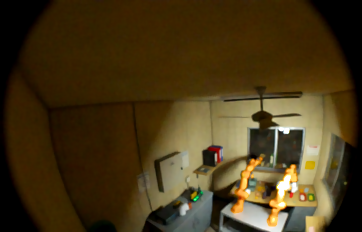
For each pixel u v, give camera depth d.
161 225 1.430
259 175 2.341
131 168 1.453
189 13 0.150
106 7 0.106
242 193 1.758
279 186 1.284
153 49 0.266
